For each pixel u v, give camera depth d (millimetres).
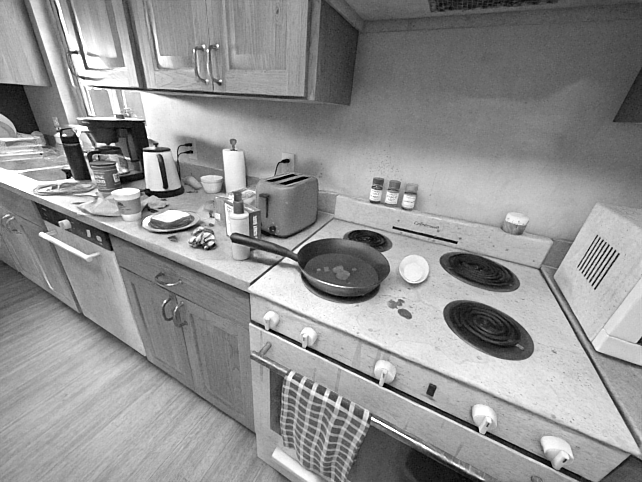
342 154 1099
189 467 1055
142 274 1021
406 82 902
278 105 1151
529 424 465
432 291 720
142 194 1280
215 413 1245
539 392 468
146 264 975
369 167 1067
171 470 1043
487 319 619
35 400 1244
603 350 539
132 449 1096
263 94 803
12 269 2129
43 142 2106
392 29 854
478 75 809
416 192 1019
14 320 1663
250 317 797
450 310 650
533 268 875
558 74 731
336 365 629
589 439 426
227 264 773
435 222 966
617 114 702
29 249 1594
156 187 1234
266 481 1032
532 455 490
